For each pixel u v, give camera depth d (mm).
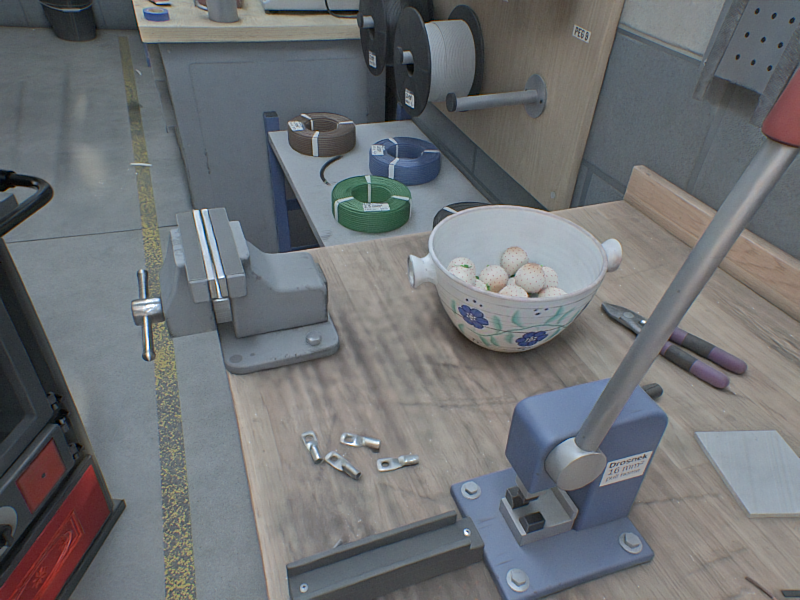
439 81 1370
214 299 683
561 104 1161
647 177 991
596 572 509
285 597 491
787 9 762
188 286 641
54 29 4357
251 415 633
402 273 849
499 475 574
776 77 723
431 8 1552
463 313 671
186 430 1752
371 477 579
